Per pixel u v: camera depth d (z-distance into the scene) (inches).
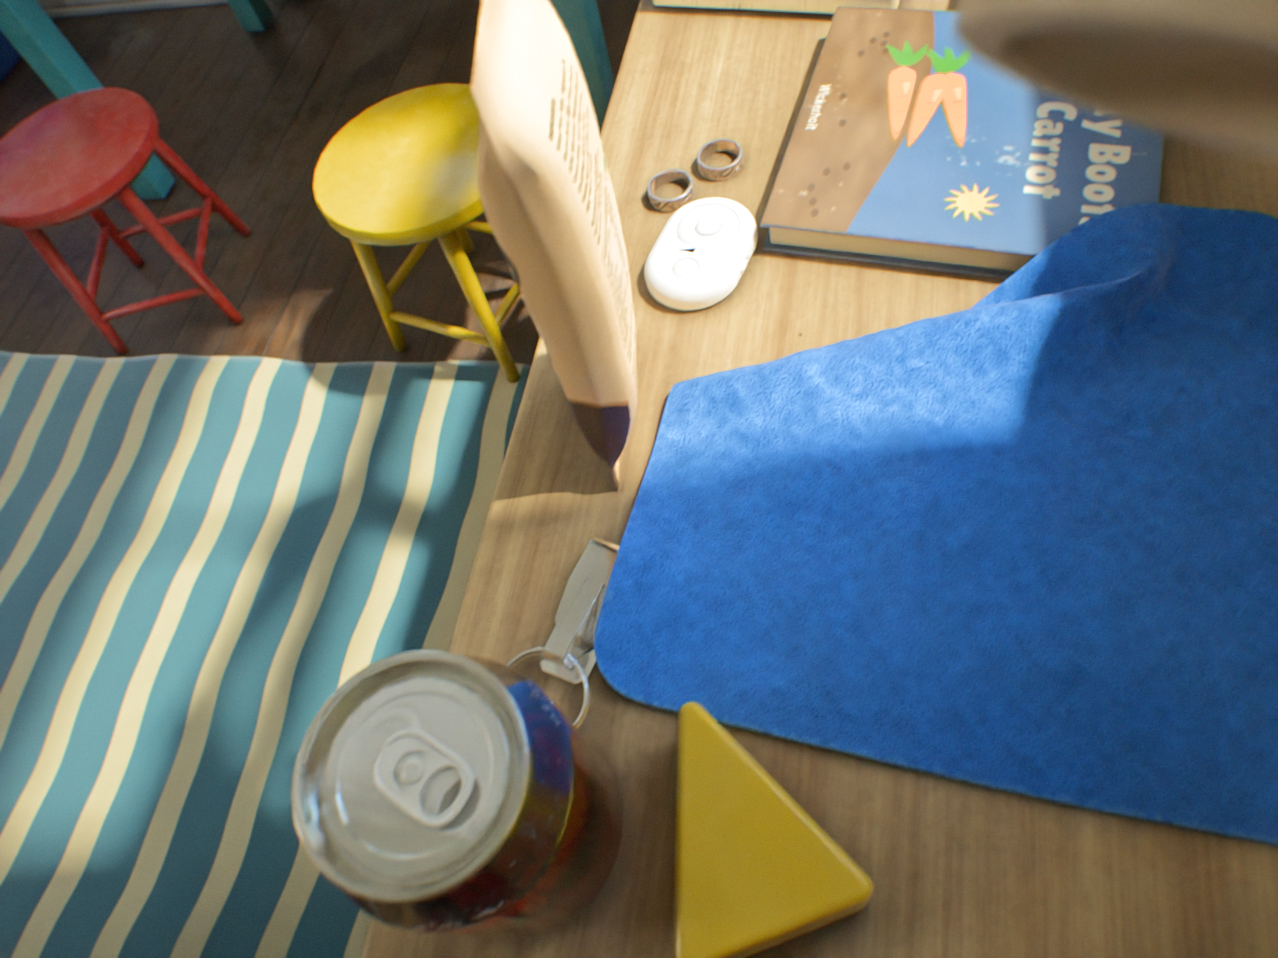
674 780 11.22
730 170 16.18
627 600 12.10
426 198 38.18
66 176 44.14
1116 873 9.83
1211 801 9.92
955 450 12.61
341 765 8.04
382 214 38.17
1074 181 14.04
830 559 12.18
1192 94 3.09
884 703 11.12
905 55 16.23
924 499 12.28
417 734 8.01
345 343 50.15
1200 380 12.53
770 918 9.18
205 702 40.26
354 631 40.71
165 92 66.77
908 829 10.45
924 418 12.82
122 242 54.73
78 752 40.09
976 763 10.58
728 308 14.83
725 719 11.38
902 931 9.94
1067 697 10.76
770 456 12.96
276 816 36.98
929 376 12.98
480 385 46.32
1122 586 11.30
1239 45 1.98
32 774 40.00
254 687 40.19
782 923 9.15
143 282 56.10
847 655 11.48
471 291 41.26
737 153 16.52
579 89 9.76
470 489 43.41
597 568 12.45
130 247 55.42
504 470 14.03
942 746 10.75
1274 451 11.82
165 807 38.08
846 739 10.97
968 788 10.55
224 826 37.18
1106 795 10.15
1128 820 10.07
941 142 14.98
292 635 41.18
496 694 8.09
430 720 8.11
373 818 7.78
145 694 41.00
